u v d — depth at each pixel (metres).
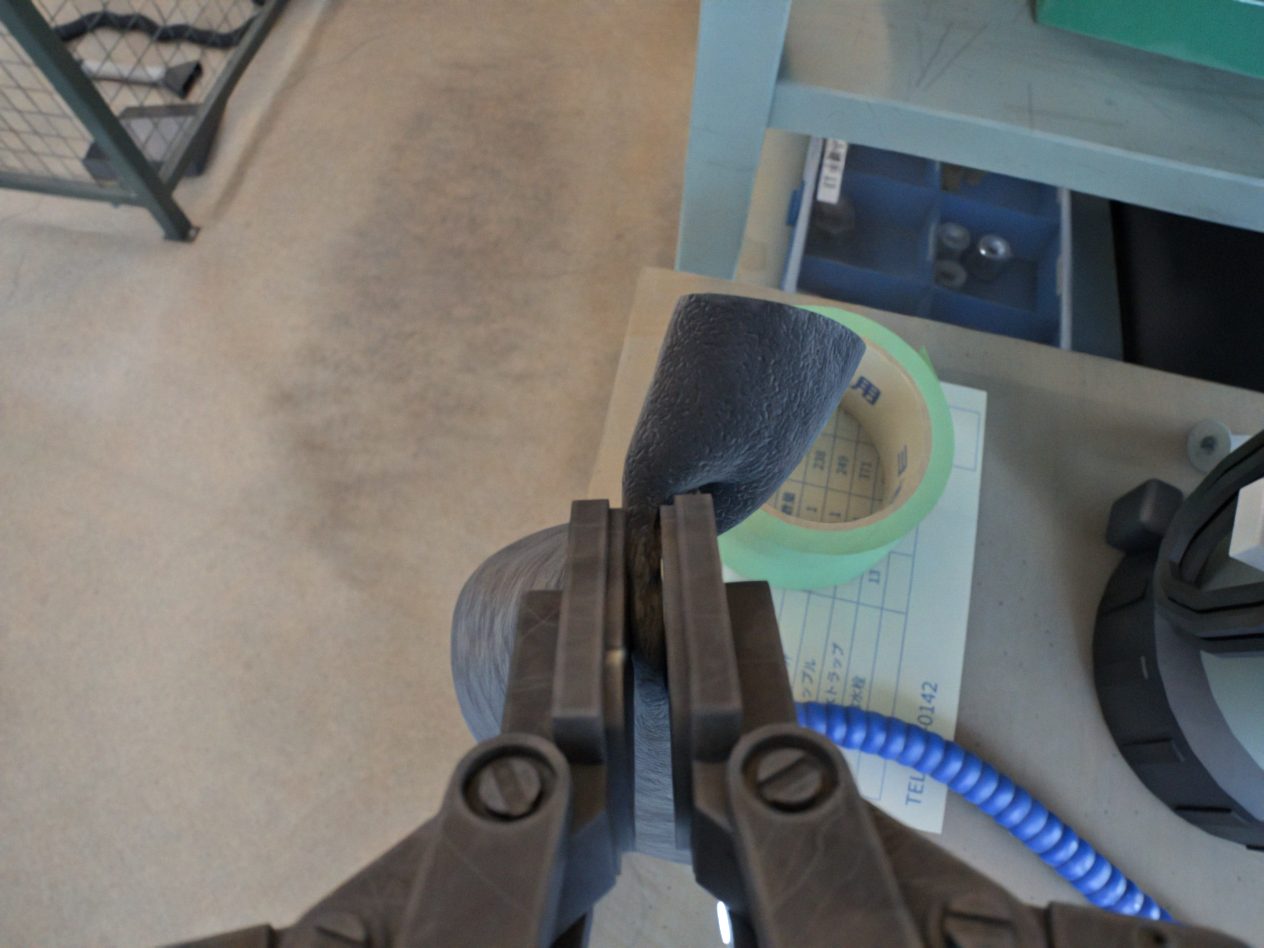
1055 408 0.342
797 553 0.268
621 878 0.275
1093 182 0.328
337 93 1.570
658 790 0.157
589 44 1.622
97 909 1.003
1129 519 0.281
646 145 1.509
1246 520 0.212
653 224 1.435
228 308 1.368
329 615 1.165
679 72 1.589
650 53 1.612
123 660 1.133
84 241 1.431
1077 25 0.335
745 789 0.072
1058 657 0.303
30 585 1.175
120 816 1.049
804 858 0.066
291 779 1.075
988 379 0.347
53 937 0.988
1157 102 0.322
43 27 1.010
